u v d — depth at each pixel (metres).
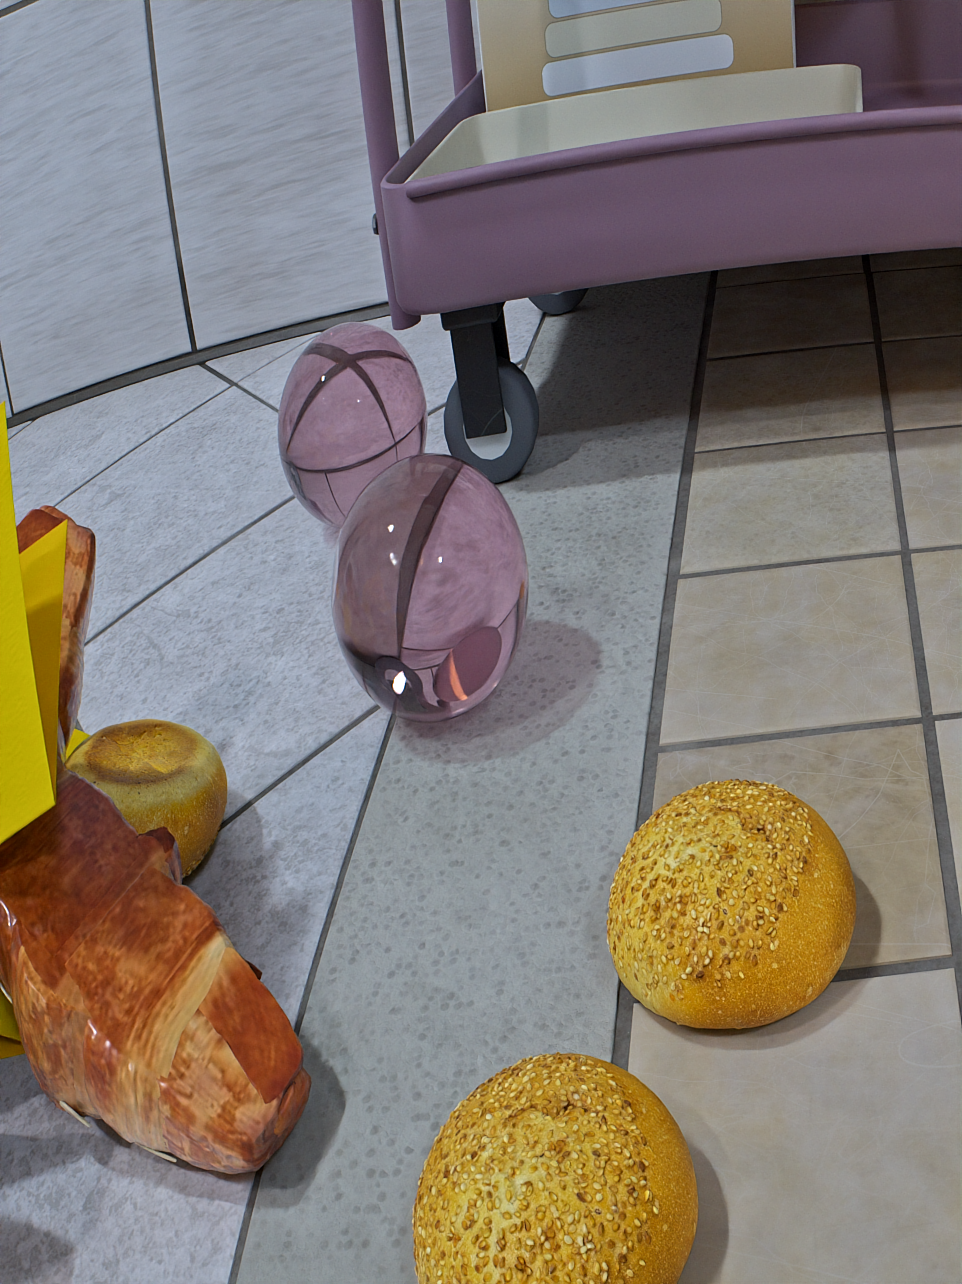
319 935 0.392
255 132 0.725
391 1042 0.359
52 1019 0.286
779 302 0.762
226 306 0.777
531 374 0.704
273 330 0.794
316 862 0.416
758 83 0.631
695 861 0.355
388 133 0.532
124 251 0.738
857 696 0.474
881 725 0.464
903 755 0.449
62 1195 0.310
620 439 0.635
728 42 0.647
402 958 0.384
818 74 0.632
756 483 0.595
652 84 0.626
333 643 0.514
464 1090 0.347
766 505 0.579
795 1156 0.333
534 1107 0.296
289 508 0.608
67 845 0.313
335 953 0.385
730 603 0.522
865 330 0.724
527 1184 0.279
